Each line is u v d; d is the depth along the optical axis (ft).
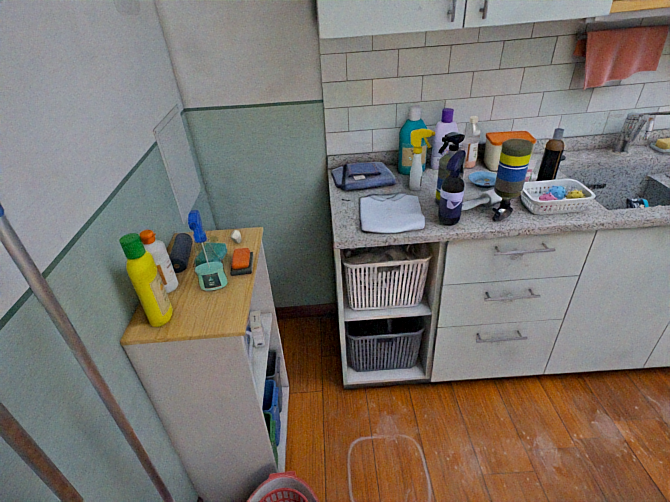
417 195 5.151
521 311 5.234
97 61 3.407
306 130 5.685
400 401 6.115
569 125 5.809
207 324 3.495
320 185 6.176
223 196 6.199
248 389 3.857
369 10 4.036
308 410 6.075
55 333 2.648
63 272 2.765
